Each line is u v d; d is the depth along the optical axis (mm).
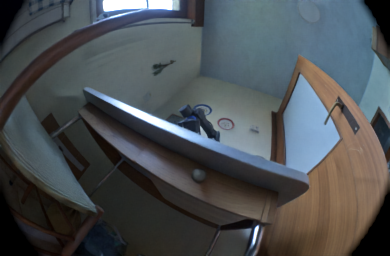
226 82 2181
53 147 273
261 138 1213
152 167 290
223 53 1931
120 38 751
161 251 477
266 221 188
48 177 116
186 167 296
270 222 184
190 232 597
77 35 110
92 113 445
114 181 817
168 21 1115
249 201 227
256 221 203
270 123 1392
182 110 725
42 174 98
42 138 204
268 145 1141
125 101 1050
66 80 496
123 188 787
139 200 738
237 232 582
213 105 1624
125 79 966
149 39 1018
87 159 786
